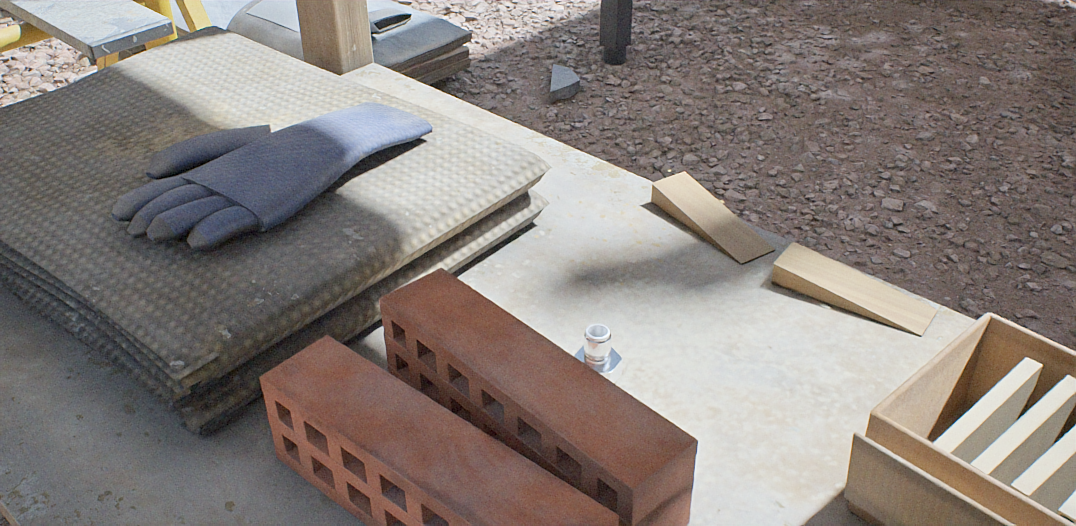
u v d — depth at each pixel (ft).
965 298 3.674
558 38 5.721
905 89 5.102
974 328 1.904
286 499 1.909
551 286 2.451
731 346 2.252
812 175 4.427
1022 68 5.283
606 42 5.378
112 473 1.973
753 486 1.913
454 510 1.605
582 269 2.507
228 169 2.351
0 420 2.102
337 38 3.431
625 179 2.865
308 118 2.728
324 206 2.353
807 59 5.431
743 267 2.501
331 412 1.796
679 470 1.720
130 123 2.728
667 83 5.229
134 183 2.453
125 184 2.450
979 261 3.861
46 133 2.693
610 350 2.177
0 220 2.333
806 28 5.783
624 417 1.771
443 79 5.306
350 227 2.271
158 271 2.162
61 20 3.819
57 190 2.444
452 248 2.438
